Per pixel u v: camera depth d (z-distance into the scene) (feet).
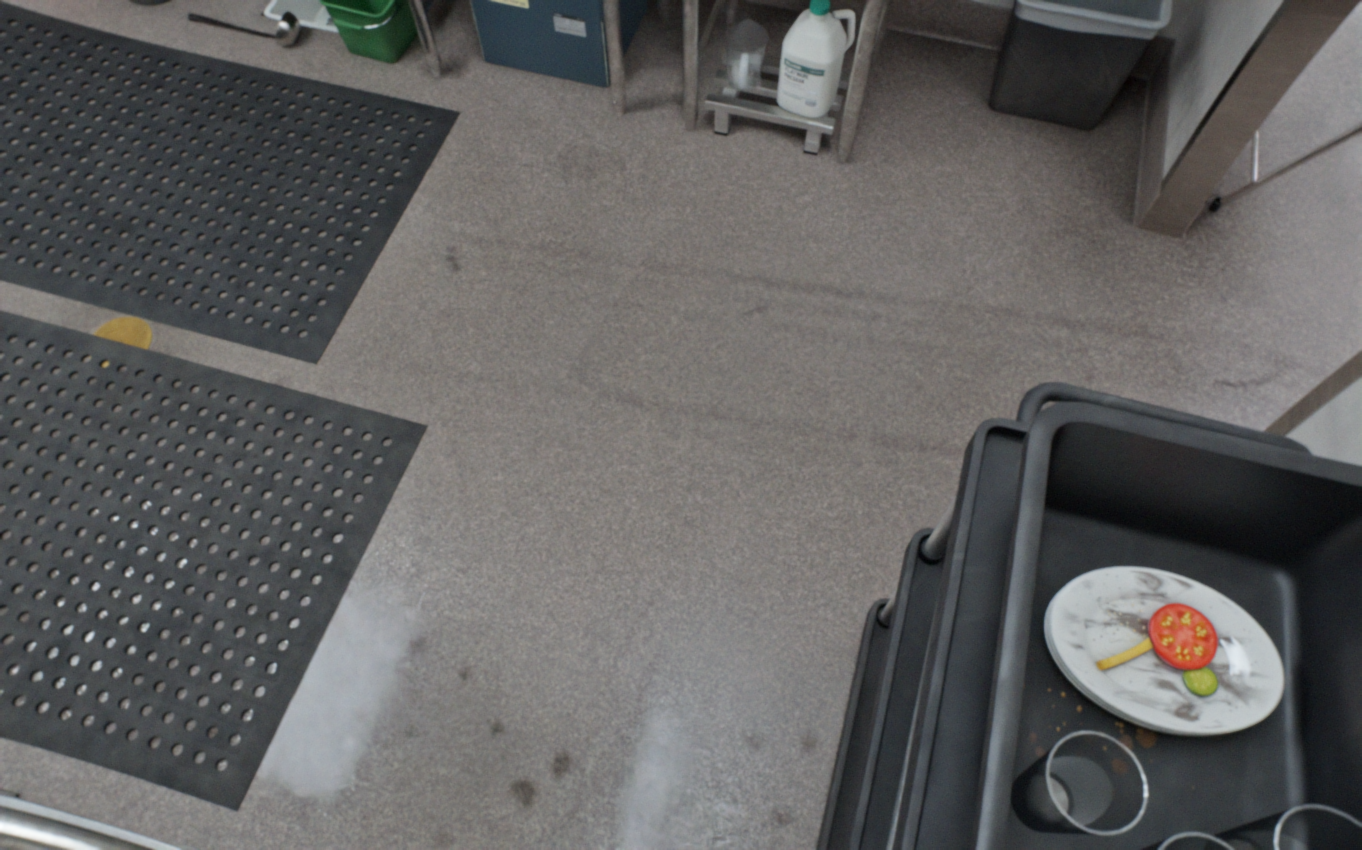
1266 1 6.608
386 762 6.085
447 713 6.226
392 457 7.077
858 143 8.583
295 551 6.732
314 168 8.431
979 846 2.528
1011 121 8.702
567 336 7.617
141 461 7.070
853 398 7.333
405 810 5.950
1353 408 4.099
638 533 6.811
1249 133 7.005
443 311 7.735
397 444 7.130
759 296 7.795
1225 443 3.090
